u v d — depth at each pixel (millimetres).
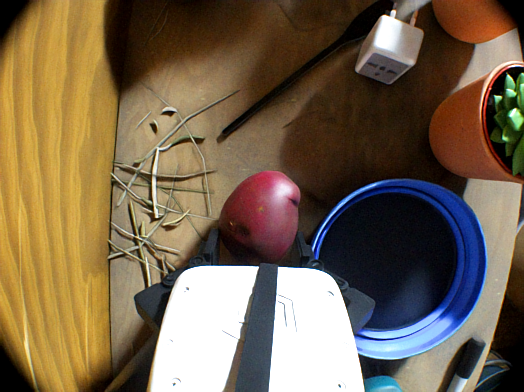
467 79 259
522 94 152
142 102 275
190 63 271
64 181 211
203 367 104
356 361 113
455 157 213
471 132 181
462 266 257
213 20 268
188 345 114
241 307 137
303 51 266
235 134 273
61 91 195
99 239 267
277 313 134
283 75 268
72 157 218
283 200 212
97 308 268
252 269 165
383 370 279
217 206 278
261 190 214
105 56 244
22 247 171
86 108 228
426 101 263
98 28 225
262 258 211
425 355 276
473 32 218
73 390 221
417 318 271
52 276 202
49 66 178
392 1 254
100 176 261
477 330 272
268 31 266
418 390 279
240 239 210
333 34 264
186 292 147
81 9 198
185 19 269
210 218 276
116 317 289
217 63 270
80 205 234
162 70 273
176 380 100
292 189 219
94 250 260
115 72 264
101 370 273
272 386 98
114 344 291
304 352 113
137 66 274
